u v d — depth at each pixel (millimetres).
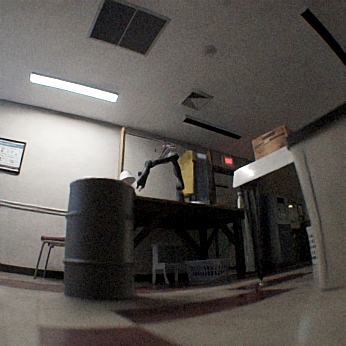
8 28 1912
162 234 3550
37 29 2032
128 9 1969
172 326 612
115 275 1254
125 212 1461
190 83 3043
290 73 2770
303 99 3252
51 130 3260
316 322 414
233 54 2555
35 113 3211
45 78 2679
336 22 1868
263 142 1837
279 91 3128
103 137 3664
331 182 857
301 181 1001
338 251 769
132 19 2088
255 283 1691
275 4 1848
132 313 818
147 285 2322
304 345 303
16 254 2426
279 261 4058
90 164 3393
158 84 3049
